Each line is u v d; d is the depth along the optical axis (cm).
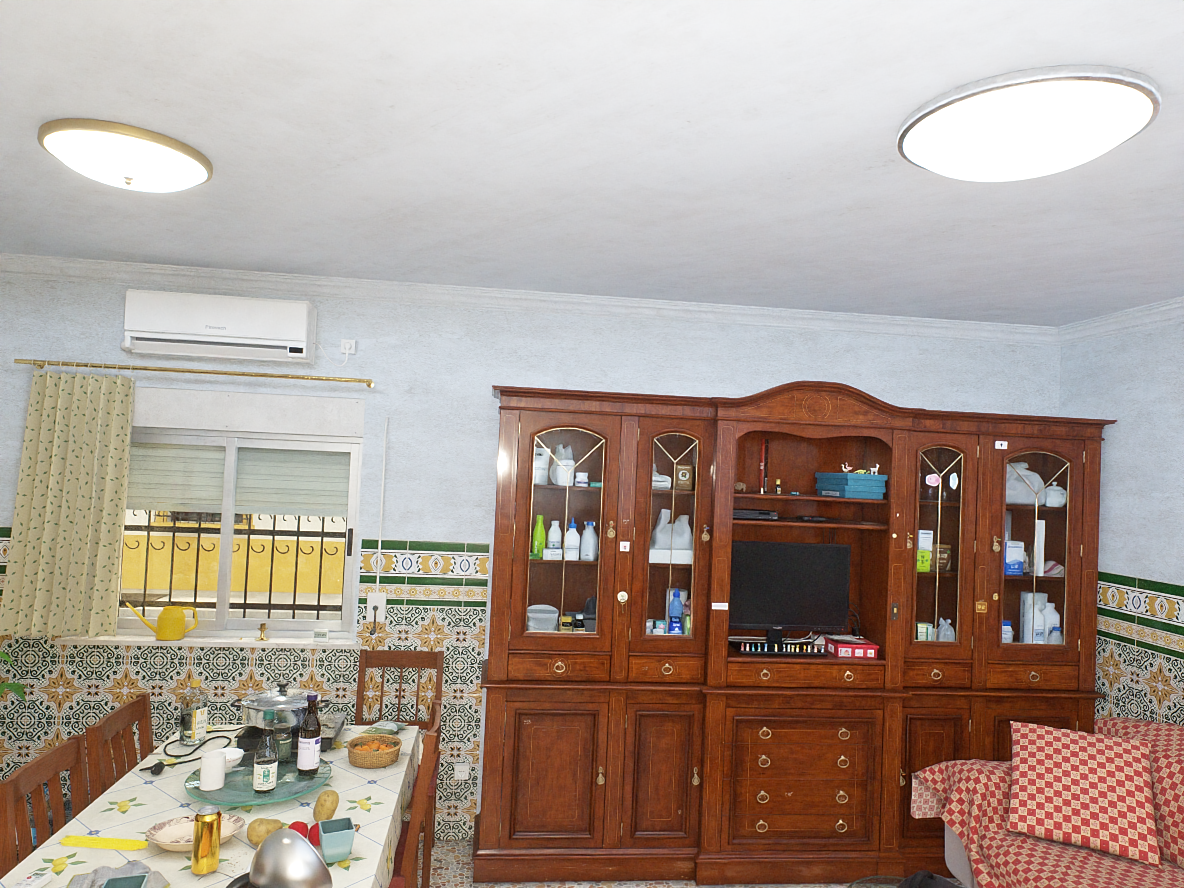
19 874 205.2
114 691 377.7
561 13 153.3
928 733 381.0
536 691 360.2
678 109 191.2
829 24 153.1
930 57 163.4
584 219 278.0
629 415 366.9
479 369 401.0
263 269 375.1
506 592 359.4
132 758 290.5
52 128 214.1
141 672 379.2
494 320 402.4
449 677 395.0
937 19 150.0
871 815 370.3
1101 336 405.6
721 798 363.5
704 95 183.6
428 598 394.7
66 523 363.3
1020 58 162.4
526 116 198.7
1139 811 316.5
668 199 254.0
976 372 430.5
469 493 399.0
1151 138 196.3
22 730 372.9
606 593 364.8
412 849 268.0
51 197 282.0
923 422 383.3
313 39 167.2
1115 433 395.4
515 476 361.0
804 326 418.7
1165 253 288.4
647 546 366.6
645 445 368.4
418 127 208.2
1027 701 386.2
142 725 299.6
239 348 371.1
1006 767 353.1
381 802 256.5
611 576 365.2
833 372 421.6
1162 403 368.7
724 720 364.5
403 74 180.3
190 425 386.2
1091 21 148.8
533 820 359.4
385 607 390.4
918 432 383.3
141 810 243.9
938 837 378.4
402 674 388.9
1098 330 406.9
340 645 387.0
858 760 372.0
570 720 362.2
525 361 403.7
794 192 242.9
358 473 400.6
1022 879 306.1
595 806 362.0
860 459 420.8
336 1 153.0
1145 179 221.8
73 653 376.1
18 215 306.2
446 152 224.0
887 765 372.6
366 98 193.1
